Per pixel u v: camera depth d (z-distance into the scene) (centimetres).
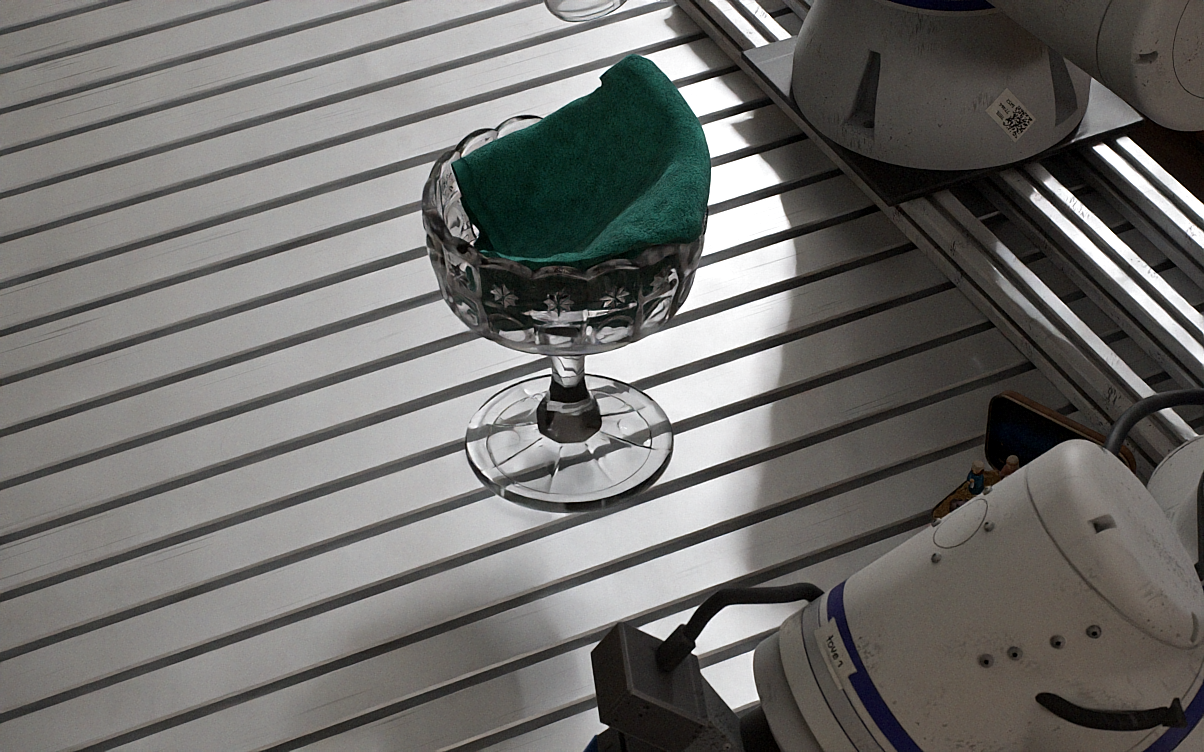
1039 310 220.0
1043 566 140.1
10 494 210.9
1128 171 230.7
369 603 203.0
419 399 217.7
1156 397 153.9
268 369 220.1
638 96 201.5
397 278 227.4
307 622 201.8
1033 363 219.5
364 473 212.3
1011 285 221.2
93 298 226.0
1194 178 370.3
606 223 200.9
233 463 213.4
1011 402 207.1
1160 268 228.4
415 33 250.3
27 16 252.1
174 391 218.4
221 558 206.2
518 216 205.4
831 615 145.4
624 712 144.1
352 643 200.4
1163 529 145.6
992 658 141.1
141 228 231.9
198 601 203.3
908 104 228.2
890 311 224.2
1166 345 217.8
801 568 206.4
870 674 143.1
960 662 141.6
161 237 231.7
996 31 226.2
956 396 217.4
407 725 195.1
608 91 202.6
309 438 215.2
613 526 208.1
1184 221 226.3
